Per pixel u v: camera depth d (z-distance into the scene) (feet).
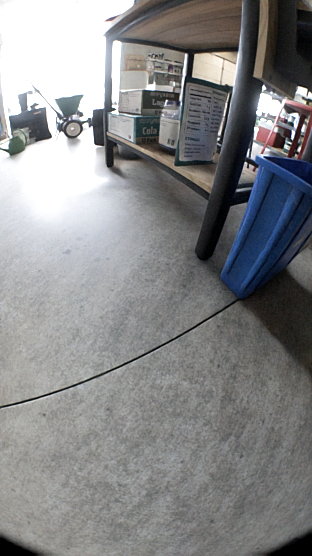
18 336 1.360
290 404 1.055
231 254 1.644
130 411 1.090
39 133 7.810
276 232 1.140
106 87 2.566
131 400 1.147
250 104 0.909
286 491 0.442
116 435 0.955
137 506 0.541
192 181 1.772
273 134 6.794
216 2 0.526
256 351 1.422
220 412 1.088
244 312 1.692
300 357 1.345
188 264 2.070
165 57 9.985
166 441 0.945
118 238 2.286
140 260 2.066
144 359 1.371
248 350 1.432
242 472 0.710
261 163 1.007
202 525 0.364
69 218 2.526
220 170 1.395
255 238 1.351
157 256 2.122
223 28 1.138
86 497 0.550
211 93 1.362
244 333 1.543
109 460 0.813
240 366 1.338
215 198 1.571
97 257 2.057
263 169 1.036
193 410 1.108
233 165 1.275
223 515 0.419
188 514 0.474
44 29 4.146
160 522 0.421
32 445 0.770
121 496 0.601
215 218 1.667
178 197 3.075
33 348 1.316
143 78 5.849
